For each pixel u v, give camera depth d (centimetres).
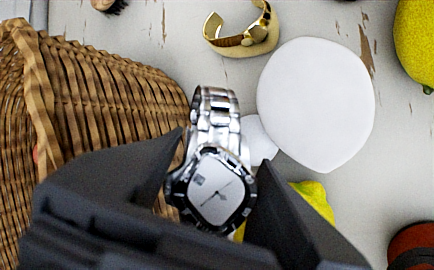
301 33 21.9
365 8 19.2
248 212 12.1
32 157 31.1
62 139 13.3
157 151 9.3
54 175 5.6
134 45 31.0
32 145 30.9
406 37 13.8
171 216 20.3
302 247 7.4
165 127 21.9
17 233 27.2
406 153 18.5
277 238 9.1
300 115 15.2
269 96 16.0
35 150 28.2
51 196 5.3
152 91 23.0
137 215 5.6
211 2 25.8
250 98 24.5
